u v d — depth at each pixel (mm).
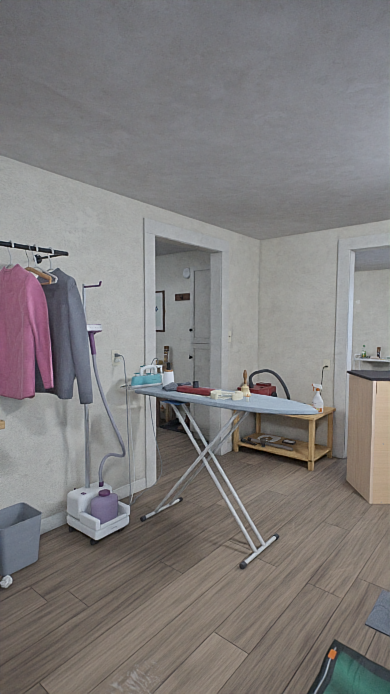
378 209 3199
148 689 1445
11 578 2011
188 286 5051
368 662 1471
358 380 3106
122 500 2953
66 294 2003
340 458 3888
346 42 1315
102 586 1996
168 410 5307
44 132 1927
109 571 2115
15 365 1950
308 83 1532
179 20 1220
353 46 1334
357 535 2481
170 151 2125
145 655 1588
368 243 3618
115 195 2809
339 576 2081
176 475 3436
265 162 2267
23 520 2327
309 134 1937
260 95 1609
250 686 1457
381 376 2925
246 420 4328
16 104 1686
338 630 1721
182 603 1876
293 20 1220
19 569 2128
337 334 3844
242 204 3057
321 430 4022
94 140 2004
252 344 4348
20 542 2113
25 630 1719
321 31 1266
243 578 2059
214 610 1832
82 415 2684
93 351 2429
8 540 2059
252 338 4341
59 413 2548
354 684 1411
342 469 3595
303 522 2636
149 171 2403
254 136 1955
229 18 1211
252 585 2005
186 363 5147
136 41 1309
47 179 2410
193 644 1641
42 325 1865
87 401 1986
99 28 1254
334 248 3835
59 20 1224
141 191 2765
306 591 1964
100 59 1398
